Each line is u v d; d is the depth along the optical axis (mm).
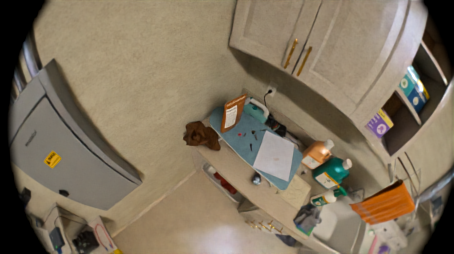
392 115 367
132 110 452
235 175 711
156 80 472
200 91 750
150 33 317
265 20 416
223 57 702
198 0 342
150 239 872
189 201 1296
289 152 746
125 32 242
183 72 562
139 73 387
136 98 439
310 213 563
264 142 764
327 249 478
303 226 537
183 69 550
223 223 1201
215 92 875
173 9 309
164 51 413
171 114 674
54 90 86
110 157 370
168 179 1095
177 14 336
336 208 855
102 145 343
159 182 988
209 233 1097
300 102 842
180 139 888
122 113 415
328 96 421
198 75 652
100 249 271
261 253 992
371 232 390
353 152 683
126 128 469
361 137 599
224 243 1043
